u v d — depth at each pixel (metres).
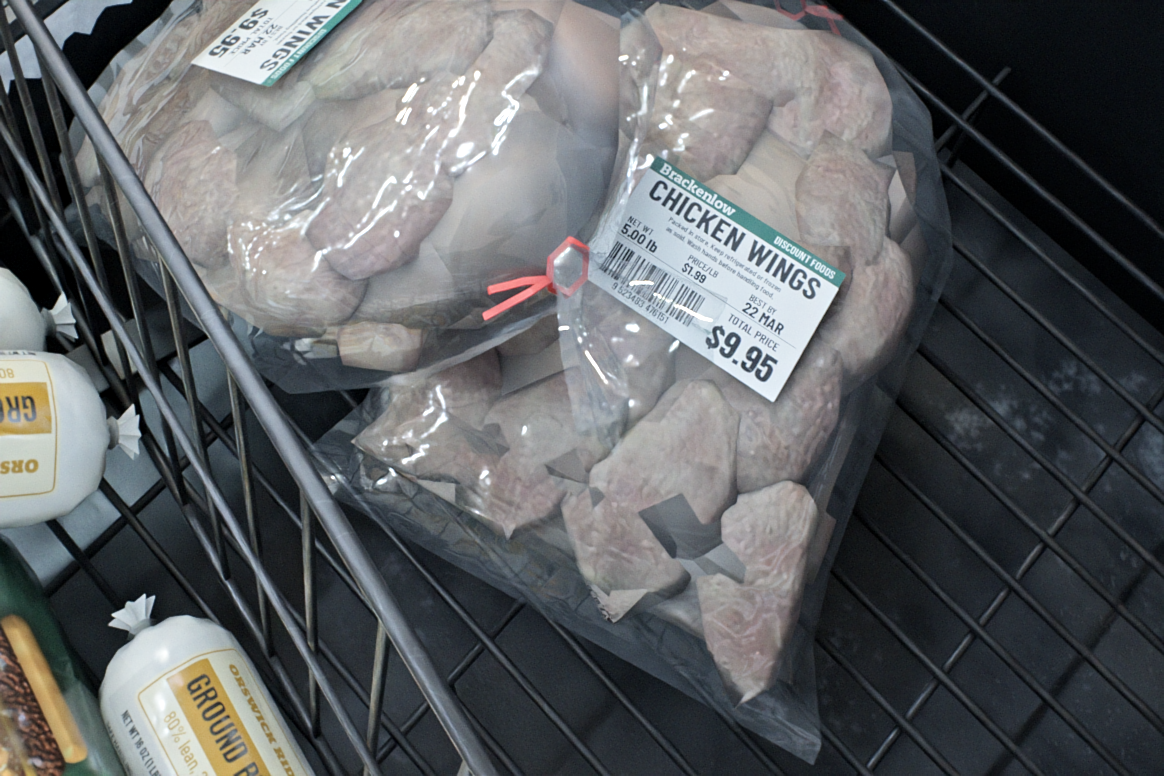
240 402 0.341
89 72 0.625
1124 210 0.677
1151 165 0.643
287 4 0.508
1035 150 0.700
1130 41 0.604
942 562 0.668
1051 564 0.669
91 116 0.339
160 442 0.683
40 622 0.494
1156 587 0.666
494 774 0.283
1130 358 0.711
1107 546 0.673
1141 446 0.693
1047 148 0.692
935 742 0.636
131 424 0.523
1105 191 0.679
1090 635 0.656
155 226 0.328
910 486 0.583
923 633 0.655
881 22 0.729
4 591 0.487
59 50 0.348
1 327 0.523
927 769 0.632
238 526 0.426
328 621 0.652
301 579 0.659
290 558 0.662
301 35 0.484
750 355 0.505
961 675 0.648
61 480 0.489
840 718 0.640
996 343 0.609
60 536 0.567
